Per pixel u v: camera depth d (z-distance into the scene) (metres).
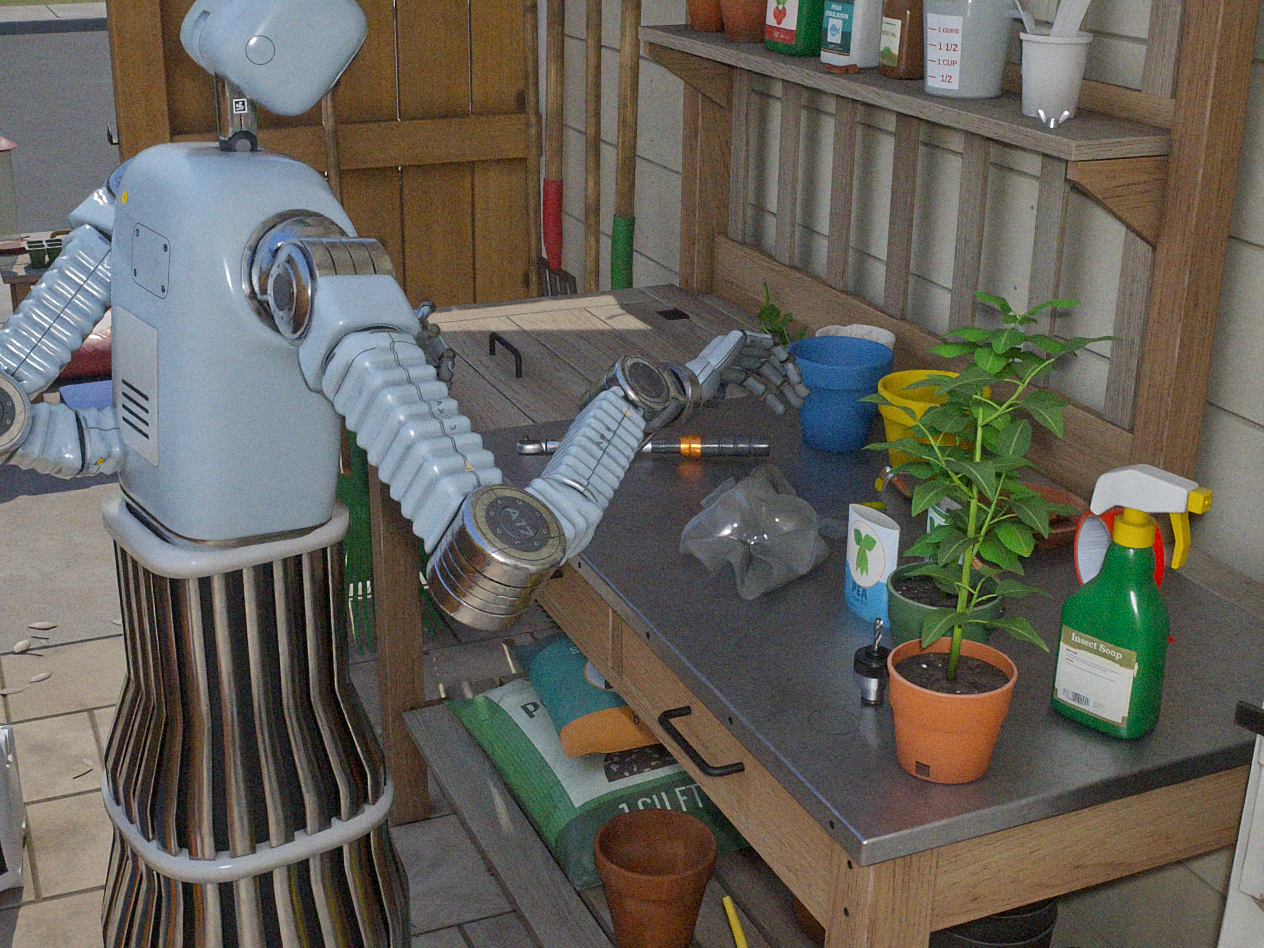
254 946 1.723
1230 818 1.430
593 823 2.285
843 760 1.336
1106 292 1.858
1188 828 1.411
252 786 1.705
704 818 2.325
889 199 2.249
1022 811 1.285
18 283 4.411
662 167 2.920
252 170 1.528
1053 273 1.872
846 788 1.296
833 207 2.304
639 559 1.700
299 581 1.680
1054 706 1.409
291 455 1.601
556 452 1.502
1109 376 1.807
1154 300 1.681
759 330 2.400
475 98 3.348
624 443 1.498
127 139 3.056
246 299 1.507
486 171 3.411
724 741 1.500
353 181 3.306
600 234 3.221
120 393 1.647
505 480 1.907
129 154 3.067
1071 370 1.936
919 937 1.310
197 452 1.553
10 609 3.543
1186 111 1.600
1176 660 1.503
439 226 3.412
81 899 2.583
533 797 2.382
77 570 3.734
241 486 1.580
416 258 3.416
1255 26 1.560
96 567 3.751
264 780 1.691
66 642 3.404
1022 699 1.433
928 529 1.604
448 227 3.420
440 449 1.364
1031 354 1.352
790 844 1.402
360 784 1.758
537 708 2.522
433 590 1.349
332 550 1.690
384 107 3.279
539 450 1.977
